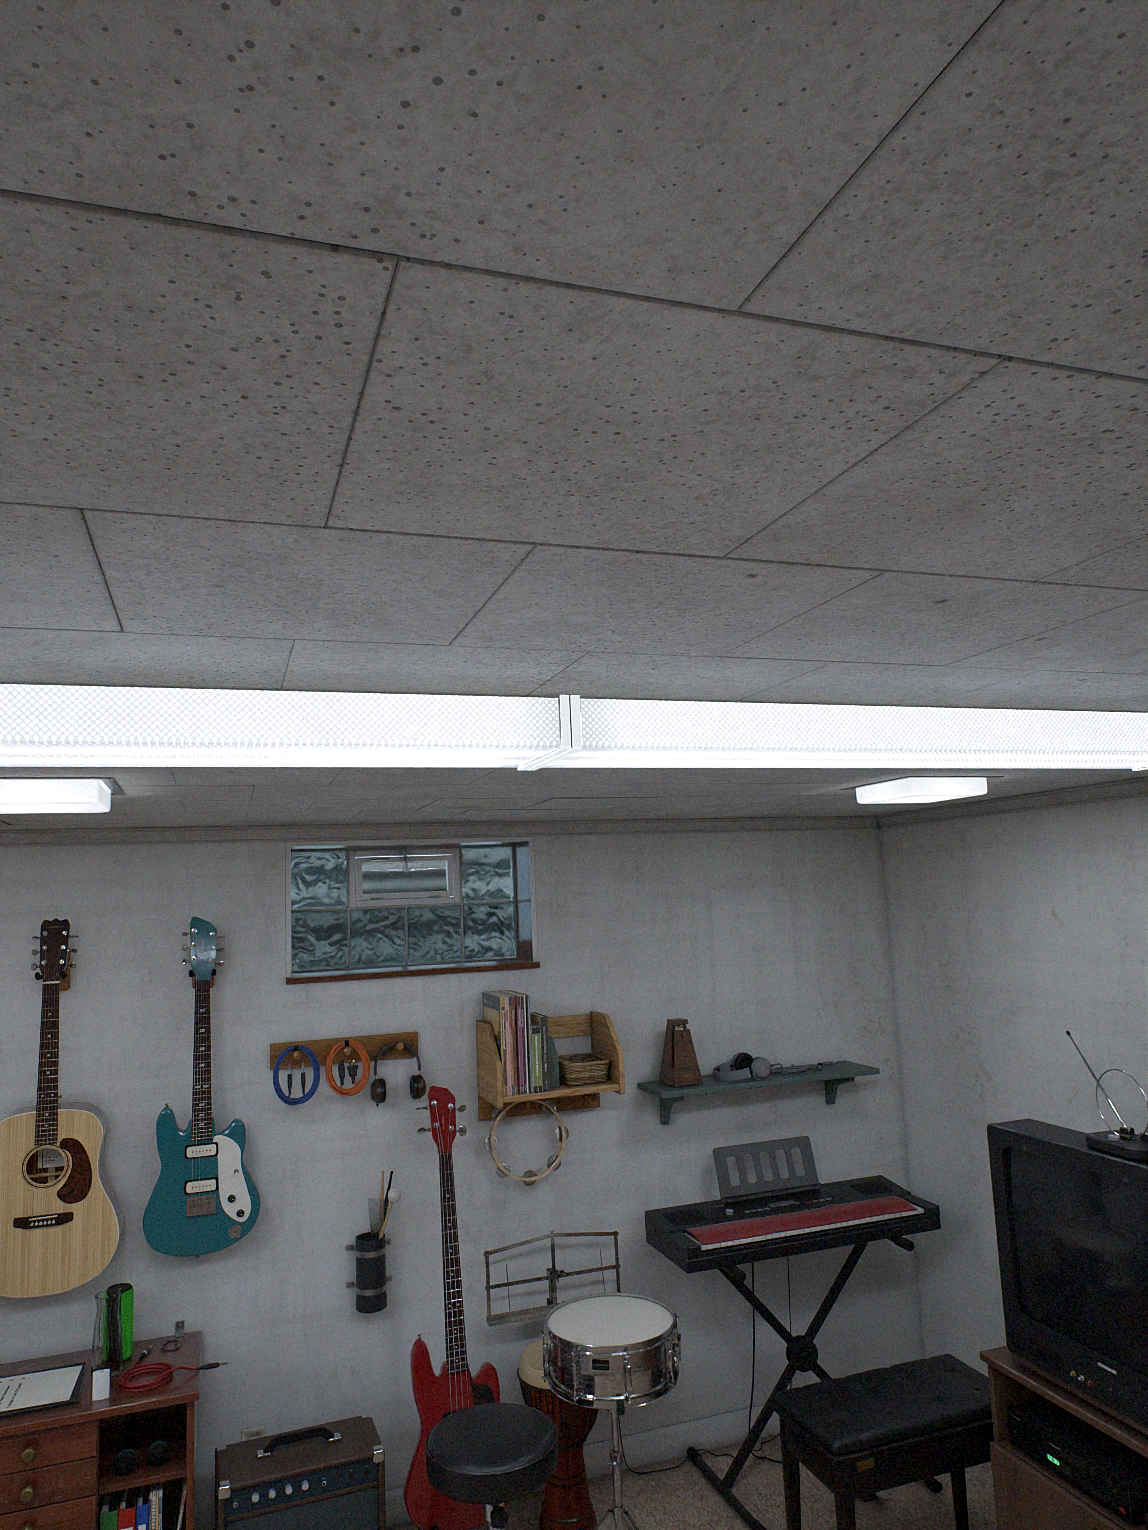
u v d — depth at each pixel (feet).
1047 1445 8.256
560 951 11.648
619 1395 8.767
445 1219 9.996
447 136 1.161
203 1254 10.039
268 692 4.011
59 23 0.994
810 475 2.164
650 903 12.089
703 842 12.425
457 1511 9.390
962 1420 8.896
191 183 1.219
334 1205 10.491
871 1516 10.055
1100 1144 7.723
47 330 1.510
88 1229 9.411
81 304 1.449
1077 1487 7.962
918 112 1.154
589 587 2.880
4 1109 9.664
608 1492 10.643
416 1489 9.325
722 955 12.297
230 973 10.478
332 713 4.081
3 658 3.402
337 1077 10.675
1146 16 1.037
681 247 1.379
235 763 4.462
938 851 12.183
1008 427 1.972
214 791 7.442
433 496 2.192
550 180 1.240
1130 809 9.614
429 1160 10.859
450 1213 10.027
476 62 1.060
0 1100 9.664
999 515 2.448
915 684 4.509
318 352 1.599
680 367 1.696
